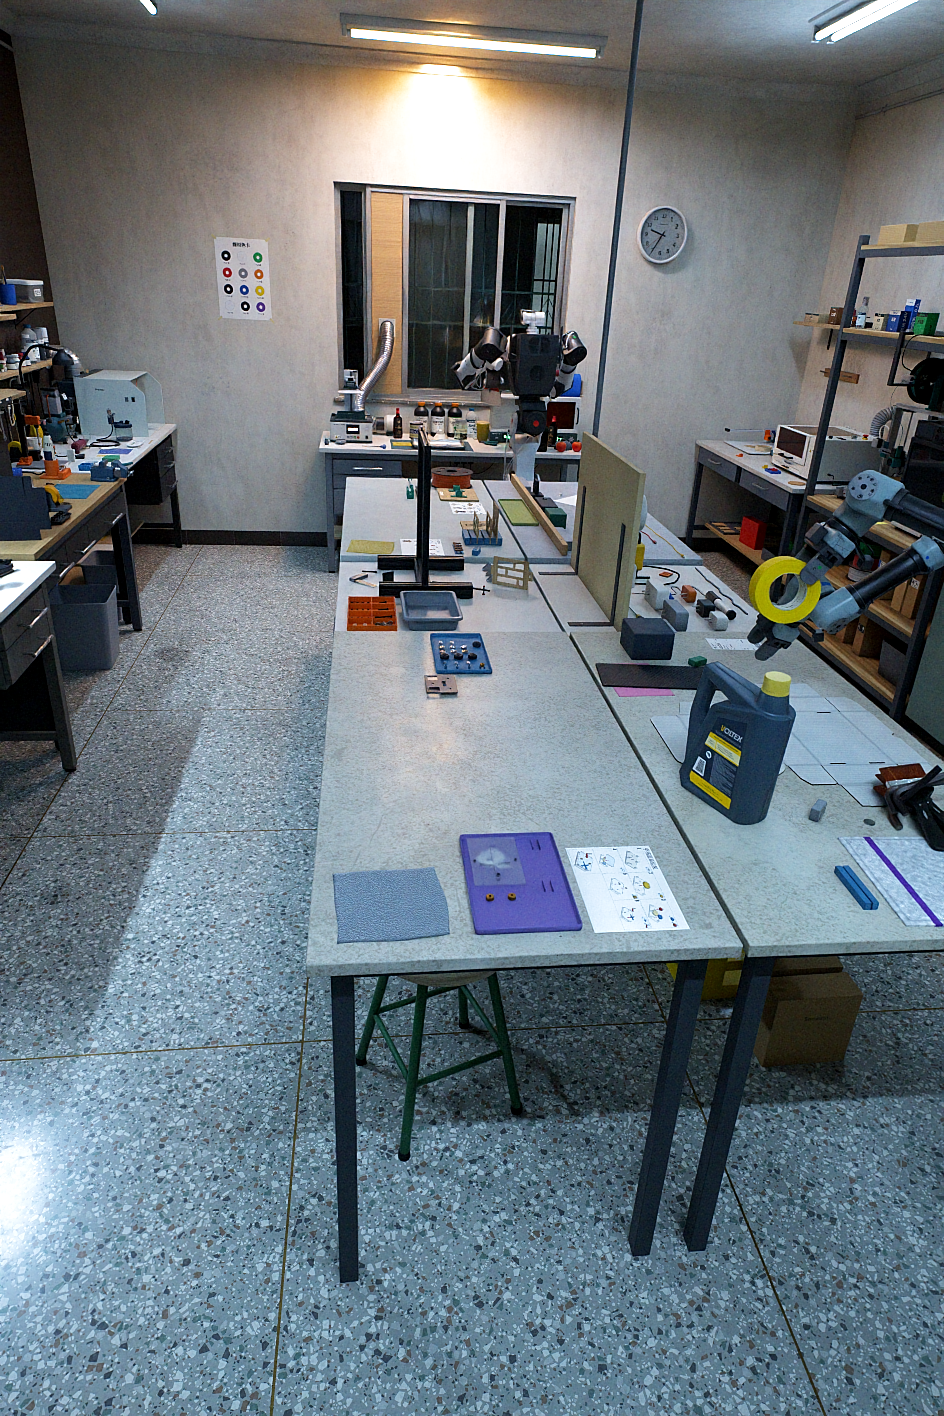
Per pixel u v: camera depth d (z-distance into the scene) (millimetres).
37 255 4866
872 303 4994
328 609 4809
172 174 4897
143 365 5293
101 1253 1653
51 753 3283
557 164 5085
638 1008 2262
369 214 5106
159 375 5326
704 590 2948
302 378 5423
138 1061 2044
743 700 1565
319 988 2273
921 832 1635
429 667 2215
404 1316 1577
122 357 5262
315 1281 1623
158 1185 1776
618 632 2499
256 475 5642
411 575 2950
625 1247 1705
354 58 4745
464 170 5045
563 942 1316
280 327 5286
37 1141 1853
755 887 1460
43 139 4768
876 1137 1955
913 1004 2325
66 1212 1720
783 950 1343
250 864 2729
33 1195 1748
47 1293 1588
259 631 4472
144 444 4801
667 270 5395
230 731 3500
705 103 5042
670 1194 1808
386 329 5265
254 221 5036
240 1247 1672
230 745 3398
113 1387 1464
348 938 1300
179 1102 1950
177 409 5419
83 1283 1605
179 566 5362
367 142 4934
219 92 4764
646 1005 2272
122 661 4060
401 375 5512
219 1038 2114
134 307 5155
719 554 6166
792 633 2018
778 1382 1514
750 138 5143
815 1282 1666
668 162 5146
